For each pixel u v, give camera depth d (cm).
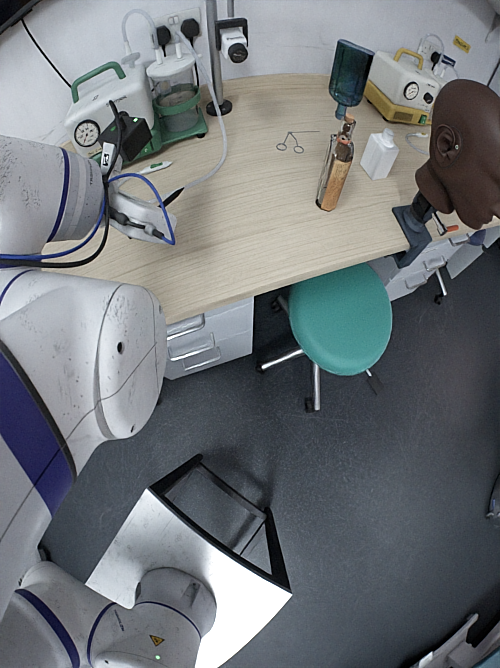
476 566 71.7
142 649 16.4
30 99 35.8
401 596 75.8
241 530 93.9
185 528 43.4
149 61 46.9
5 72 22.8
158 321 18.1
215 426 108.1
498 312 125.2
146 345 16.5
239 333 78.2
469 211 29.0
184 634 23.9
